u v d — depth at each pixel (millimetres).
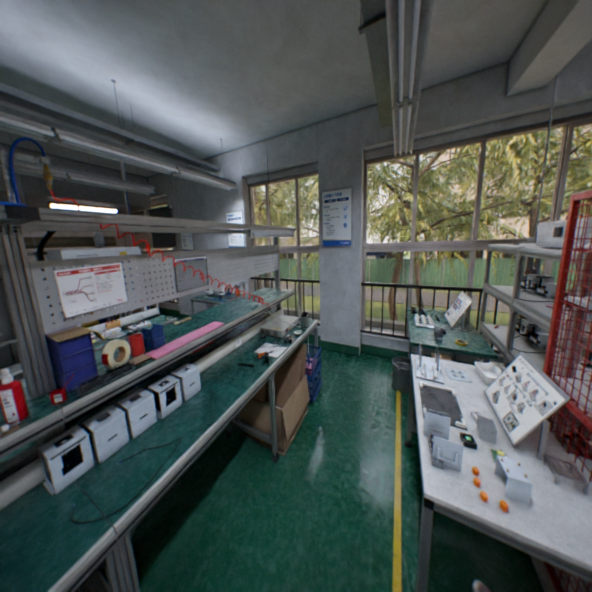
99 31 1869
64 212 904
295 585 1296
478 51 2255
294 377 2587
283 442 2089
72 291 1140
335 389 2967
